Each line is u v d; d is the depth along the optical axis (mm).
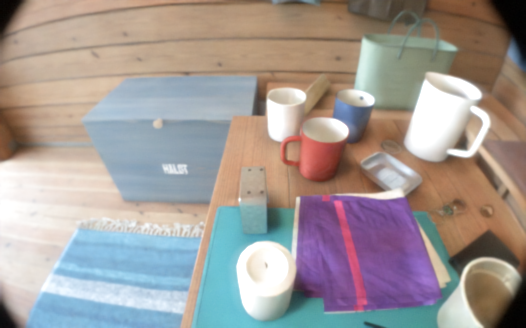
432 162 485
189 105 1015
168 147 1037
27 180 1427
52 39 1187
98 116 976
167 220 1201
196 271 331
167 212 1238
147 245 1091
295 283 312
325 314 285
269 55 1217
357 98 535
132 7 1092
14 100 1449
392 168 467
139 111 991
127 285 952
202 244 362
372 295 288
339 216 376
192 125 957
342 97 537
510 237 344
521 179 689
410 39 981
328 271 314
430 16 1027
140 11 1101
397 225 359
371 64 939
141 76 1325
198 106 1007
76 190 1358
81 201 1297
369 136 555
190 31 1159
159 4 1081
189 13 1104
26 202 1291
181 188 1205
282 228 378
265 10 1081
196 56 1240
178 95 1088
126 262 1028
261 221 340
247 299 253
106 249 1073
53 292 912
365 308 283
